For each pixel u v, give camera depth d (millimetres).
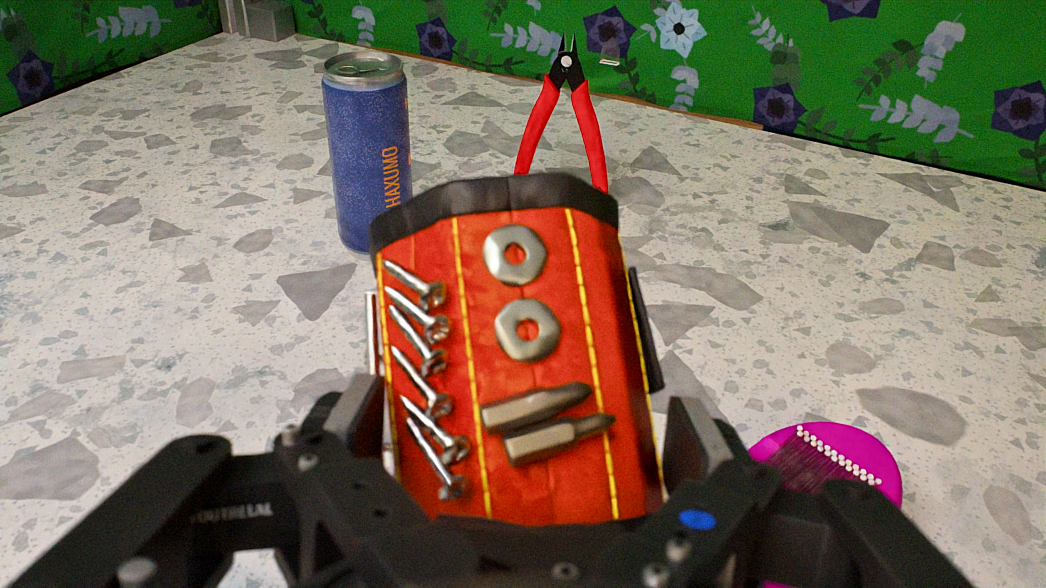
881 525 138
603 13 797
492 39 860
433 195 192
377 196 531
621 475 181
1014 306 550
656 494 194
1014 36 654
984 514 400
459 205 189
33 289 526
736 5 740
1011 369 494
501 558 121
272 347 487
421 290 186
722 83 784
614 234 212
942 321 533
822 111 752
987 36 661
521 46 855
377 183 526
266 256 568
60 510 382
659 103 818
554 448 172
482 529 129
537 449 170
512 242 187
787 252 597
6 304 512
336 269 558
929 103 706
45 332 490
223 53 902
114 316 506
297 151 705
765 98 776
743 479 152
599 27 805
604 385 185
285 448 149
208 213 613
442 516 134
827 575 149
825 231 624
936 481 417
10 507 382
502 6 837
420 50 915
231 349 484
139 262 556
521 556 122
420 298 181
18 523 375
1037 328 530
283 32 942
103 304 516
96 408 439
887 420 454
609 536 130
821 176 702
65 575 107
